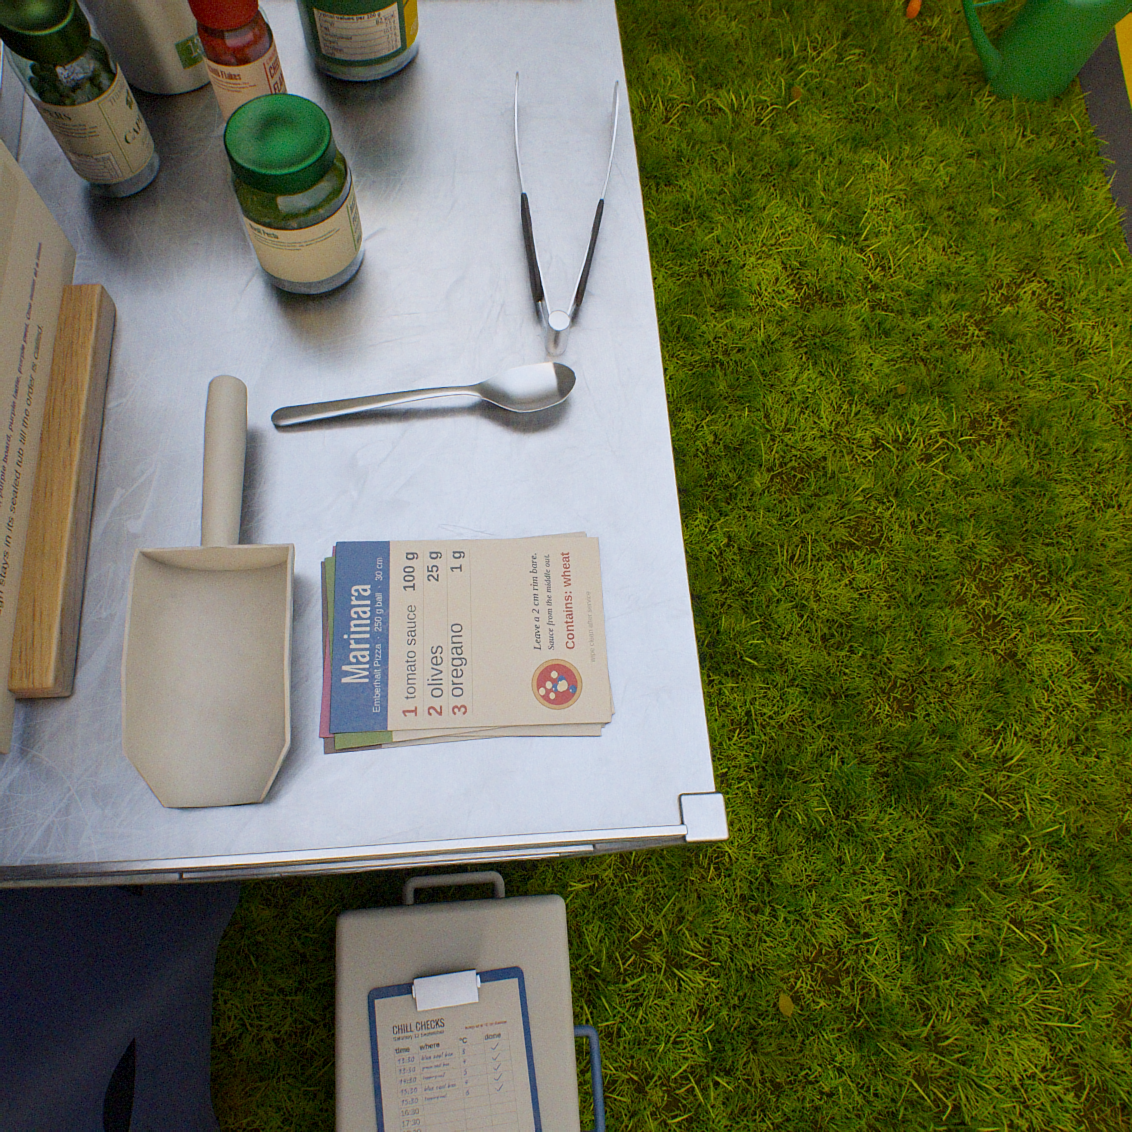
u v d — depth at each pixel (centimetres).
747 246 202.6
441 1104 115.0
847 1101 146.6
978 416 193.9
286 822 40.8
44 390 44.5
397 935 121.8
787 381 191.9
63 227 50.7
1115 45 230.0
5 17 42.3
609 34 58.4
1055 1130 148.7
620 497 47.3
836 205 210.8
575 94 56.4
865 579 179.3
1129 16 232.5
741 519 180.2
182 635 42.6
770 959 152.8
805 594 177.2
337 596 44.0
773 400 191.9
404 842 39.0
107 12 49.1
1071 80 225.1
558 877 156.9
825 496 183.9
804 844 161.0
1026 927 158.5
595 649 43.9
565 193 53.7
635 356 50.2
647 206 202.9
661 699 43.8
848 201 211.3
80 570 43.4
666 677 44.2
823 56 226.6
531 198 53.4
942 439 189.6
